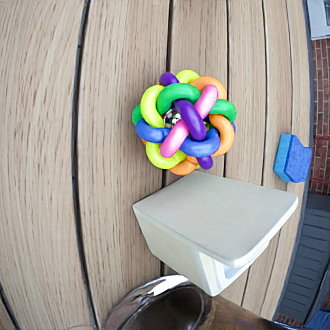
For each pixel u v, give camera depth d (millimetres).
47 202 177
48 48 175
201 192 219
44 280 167
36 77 170
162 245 204
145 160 236
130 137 226
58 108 184
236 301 354
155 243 216
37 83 171
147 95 185
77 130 197
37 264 165
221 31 298
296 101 433
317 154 2145
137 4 224
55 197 181
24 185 165
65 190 187
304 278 1554
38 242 169
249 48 336
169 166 196
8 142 157
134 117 202
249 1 340
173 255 193
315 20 2187
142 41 230
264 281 410
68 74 187
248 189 203
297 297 1553
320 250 1508
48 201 177
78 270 190
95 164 204
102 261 206
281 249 437
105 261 208
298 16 455
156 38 239
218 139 184
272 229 145
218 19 294
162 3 242
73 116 873
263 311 434
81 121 196
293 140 372
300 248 1650
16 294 146
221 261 136
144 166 235
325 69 2099
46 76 176
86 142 199
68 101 189
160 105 185
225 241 147
